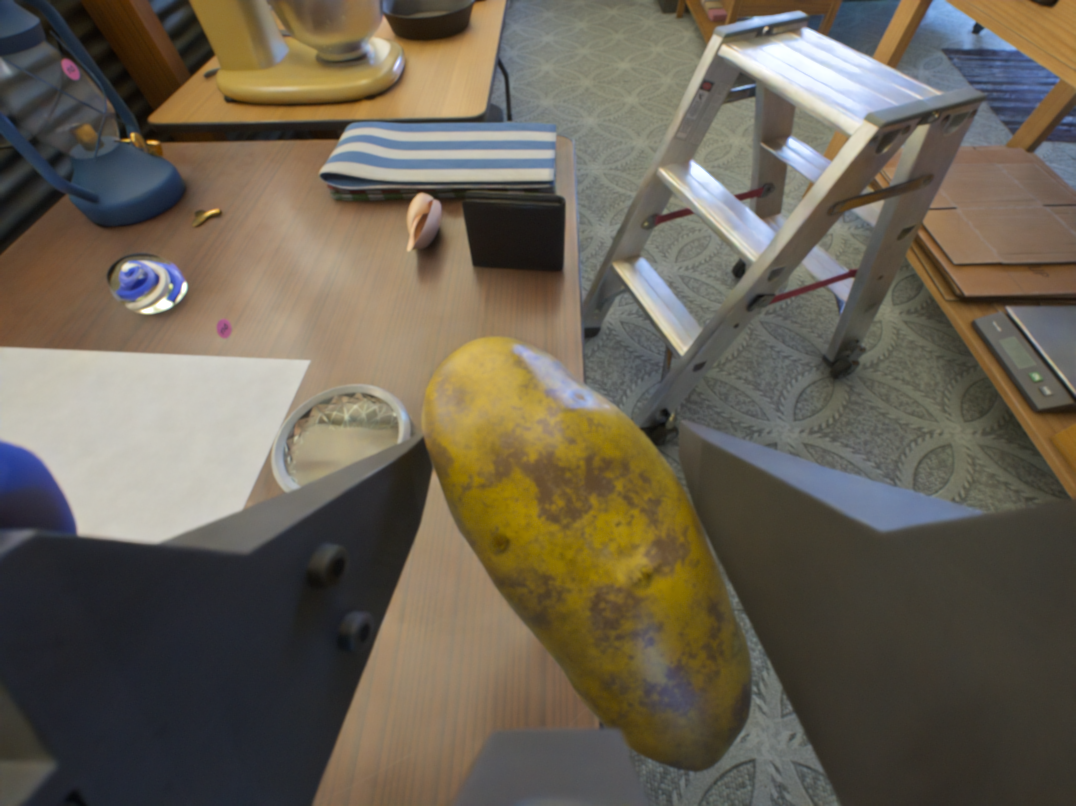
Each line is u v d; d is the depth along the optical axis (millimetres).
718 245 1695
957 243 1275
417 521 98
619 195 1902
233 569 51
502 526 86
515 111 2367
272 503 69
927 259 1304
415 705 297
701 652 82
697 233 1740
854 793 58
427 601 333
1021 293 1171
